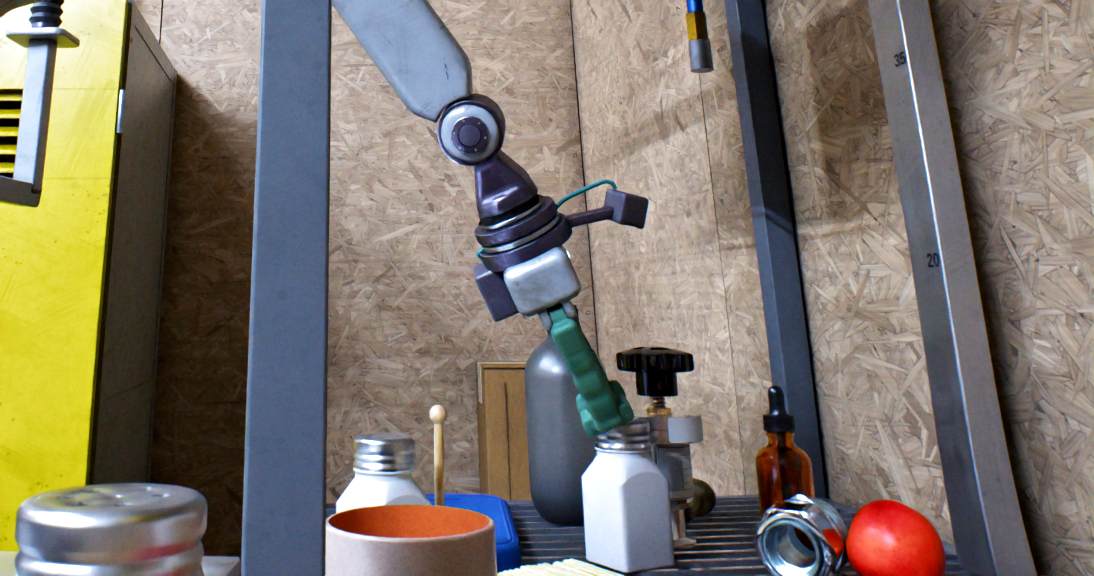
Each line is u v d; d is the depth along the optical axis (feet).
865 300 2.868
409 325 5.567
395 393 5.453
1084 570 2.059
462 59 2.300
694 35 3.744
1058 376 2.101
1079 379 2.045
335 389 5.442
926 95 2.383
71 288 4.036
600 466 2.285
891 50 2.479
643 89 4.829
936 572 1.924
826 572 1.992
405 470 2.002
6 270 4.044
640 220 2.358
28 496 3.792
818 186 3.151
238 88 5.933
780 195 3.315
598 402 2.224
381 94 5.971
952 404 2.206
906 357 2.657
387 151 5.864
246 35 6.040
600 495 2.267
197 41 6.011
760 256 3.312
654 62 4.676
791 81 3.338
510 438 4.851
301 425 1.174
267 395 1.182
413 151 5.873
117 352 4.355
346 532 1.408
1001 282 2.286
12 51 4.328
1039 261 2.163
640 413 2.525
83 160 4.198
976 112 2.390
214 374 5.432
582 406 2.357
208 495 5.246
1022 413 2.207
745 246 3.682
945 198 2.307
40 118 3.348
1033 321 2.177
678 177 4.361
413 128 5.916
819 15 3.157
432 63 2.299
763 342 3.524
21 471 3.818
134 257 4.709
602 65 5.521
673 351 2.526
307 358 1.197
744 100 3.445
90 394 3.917
